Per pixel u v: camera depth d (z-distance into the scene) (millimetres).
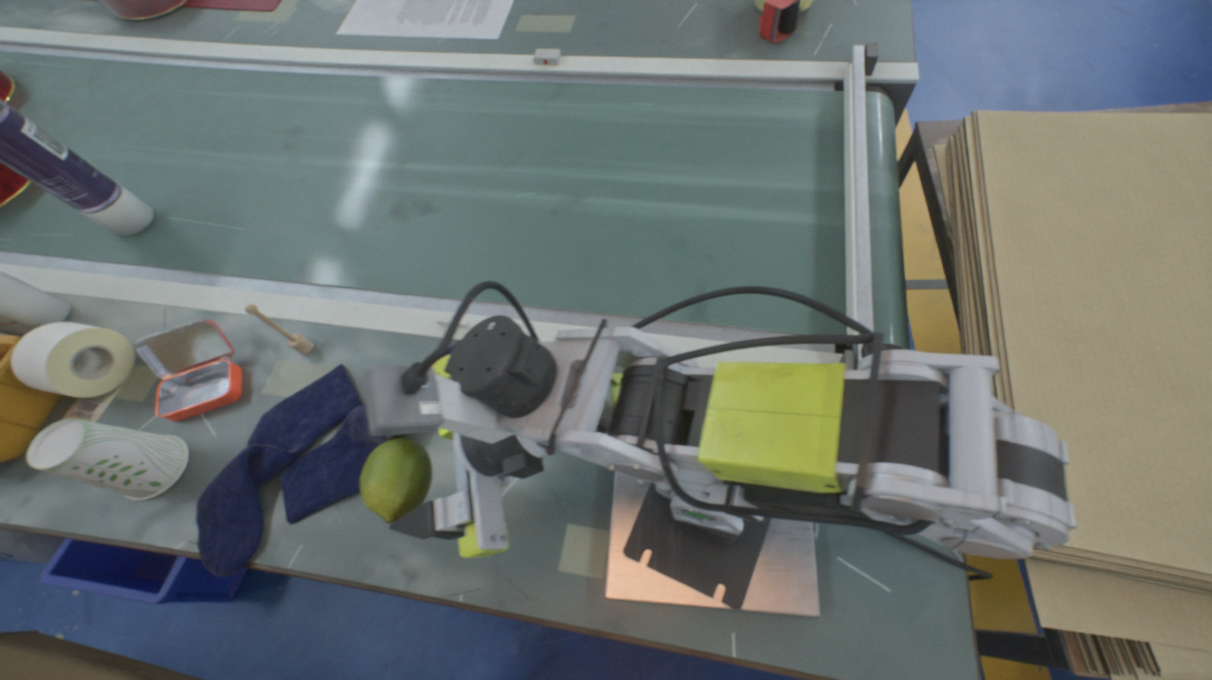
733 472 316
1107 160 678
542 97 914
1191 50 1822
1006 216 655
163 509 638
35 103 1024
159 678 620
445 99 935
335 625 1265
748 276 714
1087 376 558
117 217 824
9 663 549
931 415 268
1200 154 668
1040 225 645
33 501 658
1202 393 541
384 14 1058
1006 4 2019
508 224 793
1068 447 528
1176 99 1737
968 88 1851
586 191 808
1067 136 701
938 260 1557
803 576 526
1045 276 614
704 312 696
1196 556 480
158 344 693
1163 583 522
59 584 1172
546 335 696
